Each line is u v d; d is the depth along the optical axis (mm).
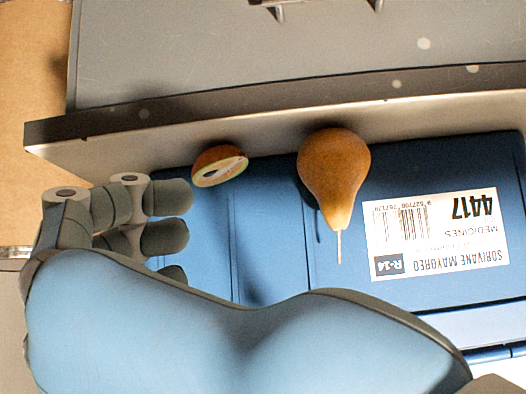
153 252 301
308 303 127
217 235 539
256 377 119
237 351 128
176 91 460
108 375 148
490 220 493
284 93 434
